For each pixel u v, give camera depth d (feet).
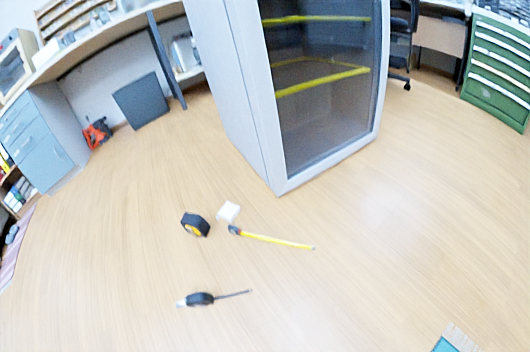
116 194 2.397
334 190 1.742
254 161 1.913
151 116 4.351
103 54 3.577
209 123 3.398
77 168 3.426
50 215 2.451
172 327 1.039
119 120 4.994
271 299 1.147
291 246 1.425
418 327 0.716
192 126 3.482
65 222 2.163
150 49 4.397
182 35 4.551
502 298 0.453
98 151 4.137
